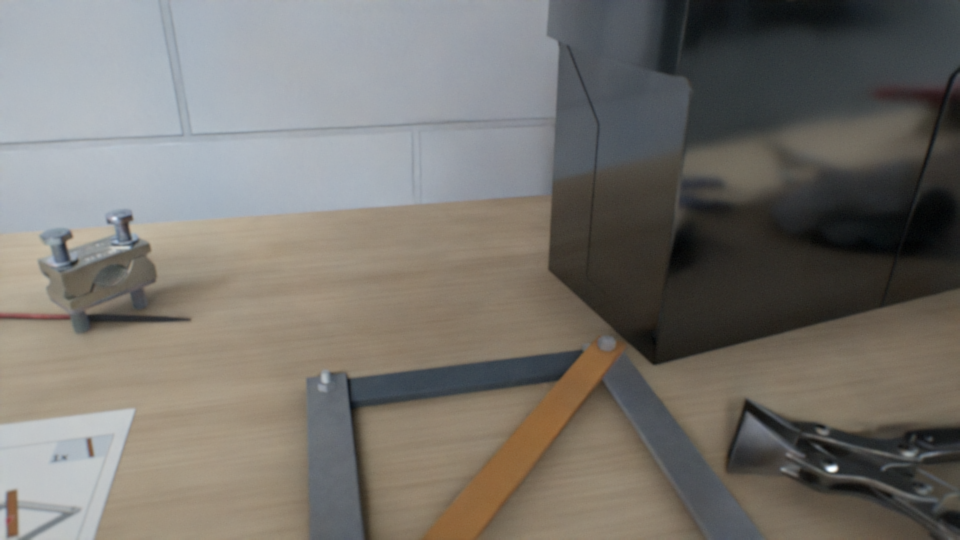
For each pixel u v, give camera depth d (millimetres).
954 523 316
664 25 370
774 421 365
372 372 449
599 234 495
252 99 680
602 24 415
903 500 332
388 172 744
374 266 584
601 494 357
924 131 469
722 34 369
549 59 731
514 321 508
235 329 492
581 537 332
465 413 413
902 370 460
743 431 357
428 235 643
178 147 683
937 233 520
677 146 397
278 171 717
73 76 635
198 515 340
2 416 404
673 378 448
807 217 457
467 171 765
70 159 665
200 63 655
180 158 688
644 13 380
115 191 688
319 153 718
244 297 534
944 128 472
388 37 684
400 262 592
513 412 415
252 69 668
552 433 377
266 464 372
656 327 448
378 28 678
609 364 437
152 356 461
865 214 481
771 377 451
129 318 499
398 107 716
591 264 513
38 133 649
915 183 488
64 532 329
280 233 642
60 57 626
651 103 413
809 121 421
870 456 358
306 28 663
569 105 502
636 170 438
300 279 561
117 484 358
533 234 649
